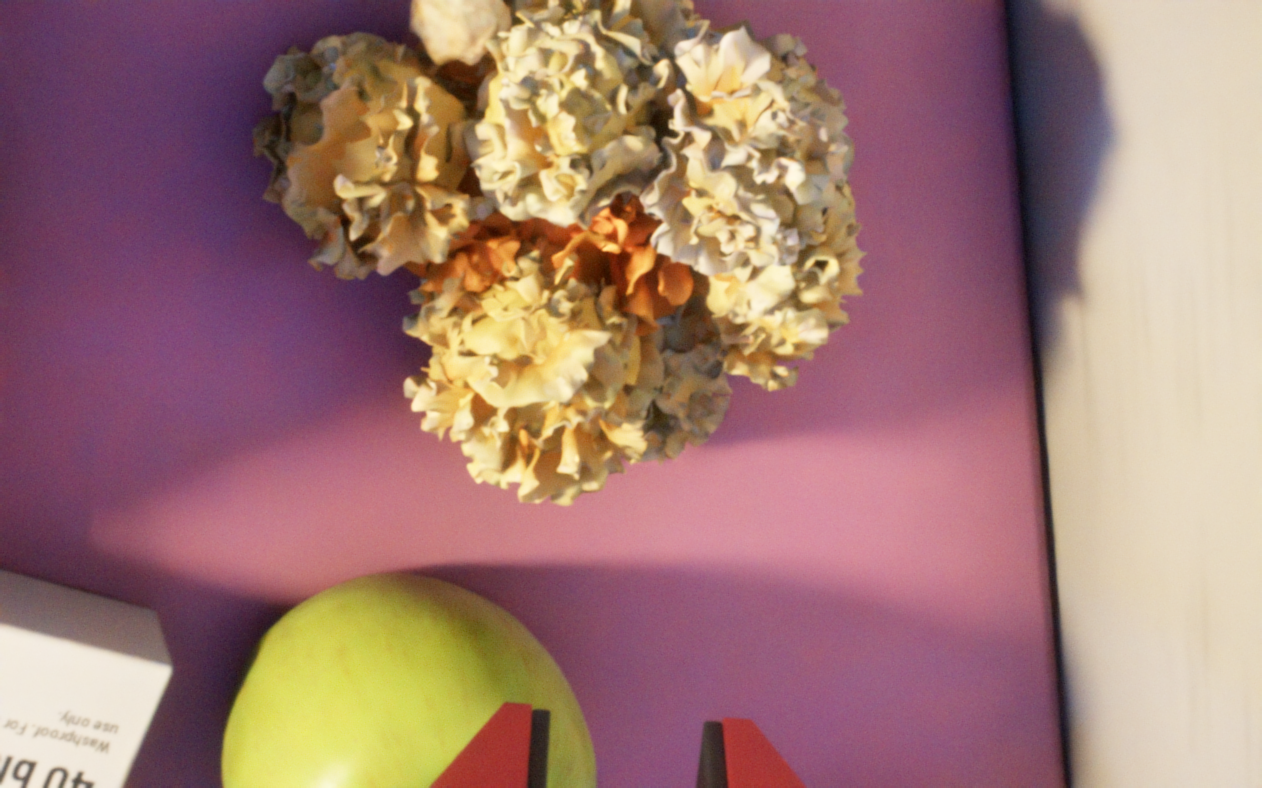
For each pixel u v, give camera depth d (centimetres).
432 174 32.1
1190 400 38.6
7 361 34.5
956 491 44.1
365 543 38.6
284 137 32.7
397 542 38.9
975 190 41.4
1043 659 47.0
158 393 35.8
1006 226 42.1
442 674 34.2
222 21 33.9
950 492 44.0
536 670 35.7
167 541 36.9
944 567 44.7
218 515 37.2
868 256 40.9
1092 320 41.3
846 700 45.0
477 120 33.2
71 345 34.9
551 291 34.5
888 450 42.9
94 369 35.2
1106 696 46.0
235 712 36.4
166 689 38.0
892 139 40.1
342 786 33.3
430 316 34.9
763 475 41.8
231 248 35.4
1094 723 47.1
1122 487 42.3
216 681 38.4
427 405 34.8
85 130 33.7
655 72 32.3
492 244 33.8
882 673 45.1
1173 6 35.2
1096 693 46.5
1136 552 42.5
